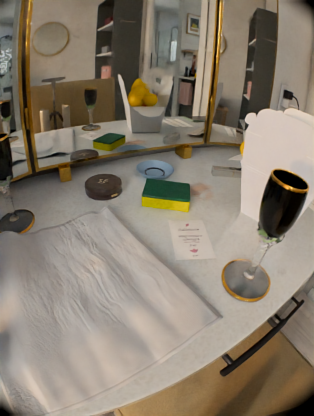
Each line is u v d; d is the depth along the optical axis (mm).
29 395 123
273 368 352
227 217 373
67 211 362
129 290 242
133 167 508
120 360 170
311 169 244
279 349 393
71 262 271
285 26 543
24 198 385
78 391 138
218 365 386
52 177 455
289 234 339
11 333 168
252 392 313
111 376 157
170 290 242
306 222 369
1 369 135
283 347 395
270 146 280
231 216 375
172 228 340
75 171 481
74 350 174
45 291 222
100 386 147
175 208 377
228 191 445
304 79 747
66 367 156
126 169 498
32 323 183
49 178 451
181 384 348
